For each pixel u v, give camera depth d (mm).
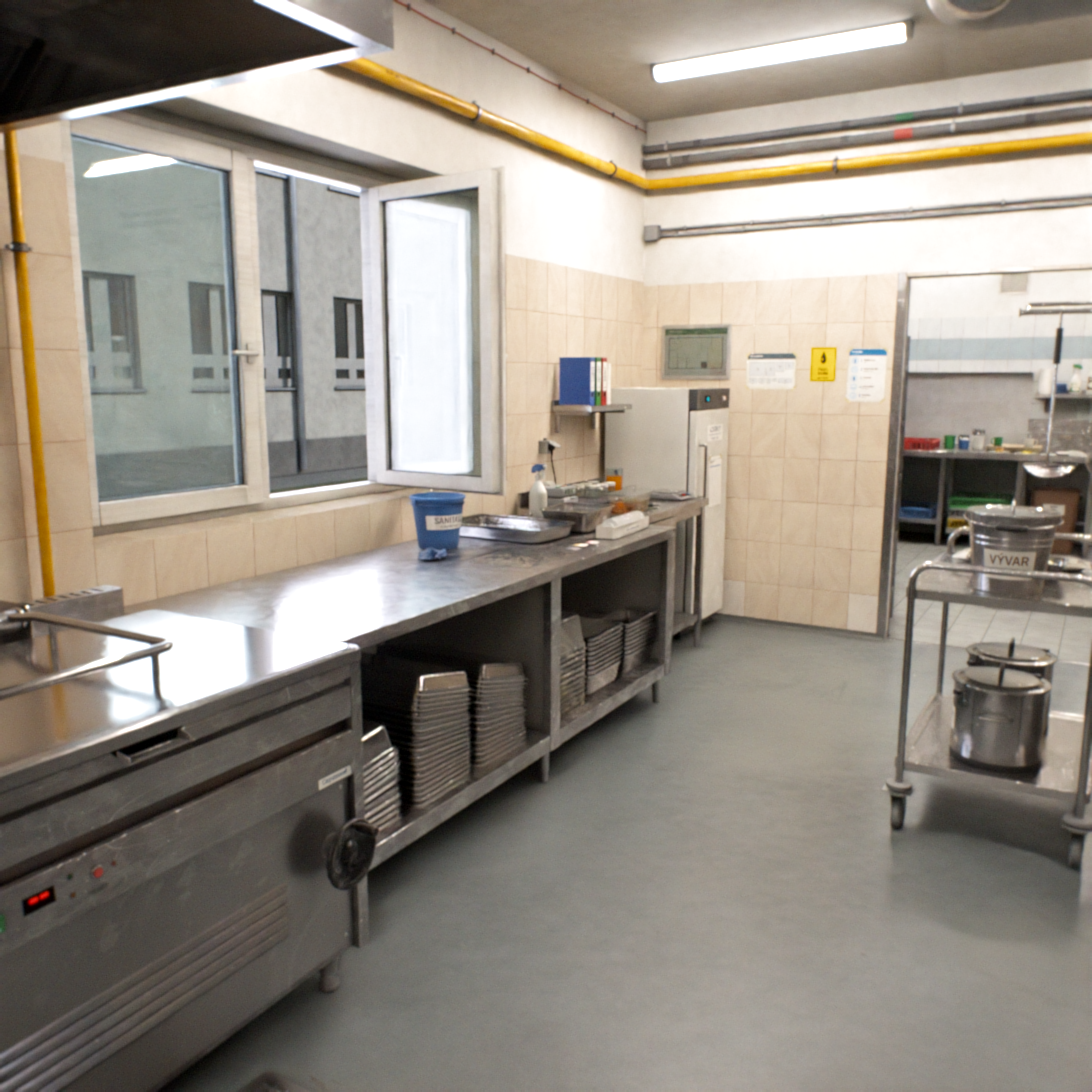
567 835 3303
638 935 2710
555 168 5140
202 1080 2149
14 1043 1665
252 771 2103
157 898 1902
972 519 3226
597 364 5255
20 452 2739
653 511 4925
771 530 6012
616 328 5918
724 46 4657
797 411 5824
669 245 6081
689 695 4764
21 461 2744
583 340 5566
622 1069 2185
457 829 3346
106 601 2723
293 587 3221
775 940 2687
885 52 4740
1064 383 8742
